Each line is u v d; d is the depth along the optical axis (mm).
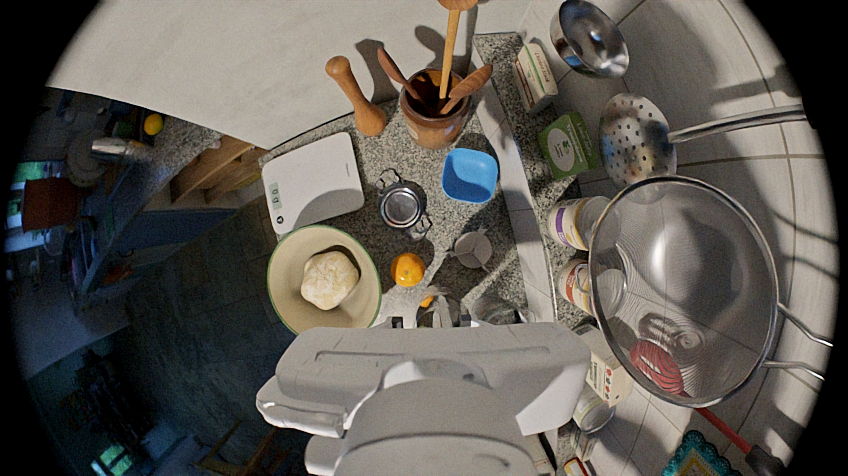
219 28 116
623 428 264
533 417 109
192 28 91
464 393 78
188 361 1667
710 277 116
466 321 208
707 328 116
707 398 75
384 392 84
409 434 59
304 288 449
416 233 486
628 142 146
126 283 1232
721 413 81
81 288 611
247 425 1771
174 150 454
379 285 415
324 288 443
